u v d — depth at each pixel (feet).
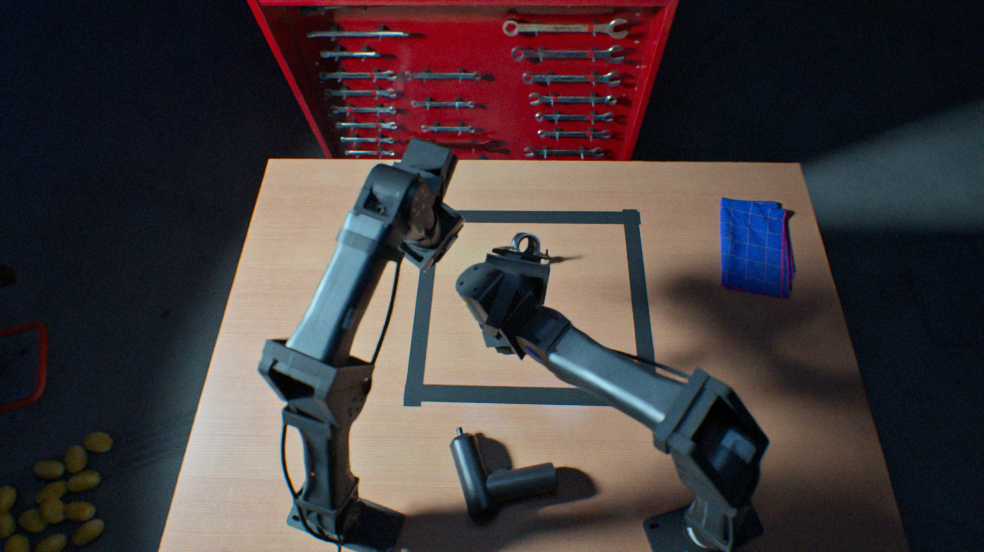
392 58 4.393
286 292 3.498
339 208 3.800
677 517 2.812
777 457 2.976
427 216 2.107
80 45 8.058
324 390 1.760
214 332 5.839
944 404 5.355
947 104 7.241
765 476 2.930
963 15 8.092
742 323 3.351
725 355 3.256
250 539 2.821
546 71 4.456
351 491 2.455
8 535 4.839
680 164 3.938
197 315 5.936
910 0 8.264
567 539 2.802
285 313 3.428
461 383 3.200
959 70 7.542
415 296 3.471
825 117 7.154
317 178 3.927
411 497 2.909
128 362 5.691
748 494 1.895
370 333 3.357
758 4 8.248
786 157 6.846
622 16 4.041
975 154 6.833
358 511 2.597
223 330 3.379
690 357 3.254
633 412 1.864
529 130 4.980
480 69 4.458
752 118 7.161
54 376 5.628
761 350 3.267
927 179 6.658
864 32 7.929
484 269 2.274
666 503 2.876
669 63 7.665
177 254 6.307
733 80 7.493
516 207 3.782
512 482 2.793
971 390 5.416
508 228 3.702
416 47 4.305
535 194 3.831
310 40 4.276
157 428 5.362
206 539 2.823
